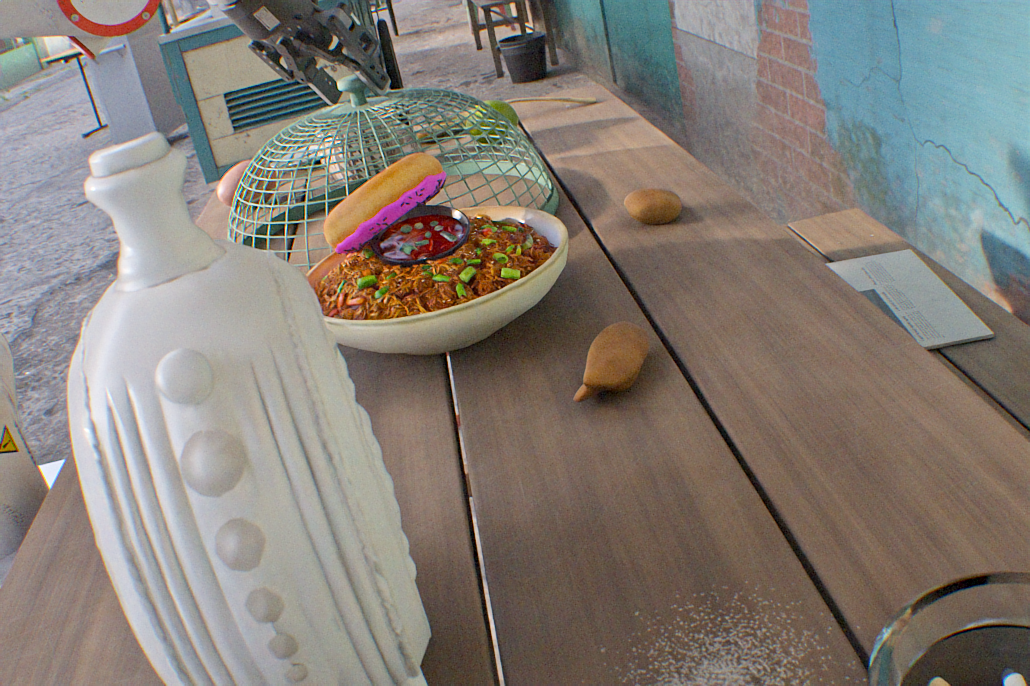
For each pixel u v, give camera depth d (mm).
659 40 3666
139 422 271
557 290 734
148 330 284
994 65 1375
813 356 570
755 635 379
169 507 264
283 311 302
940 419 484
